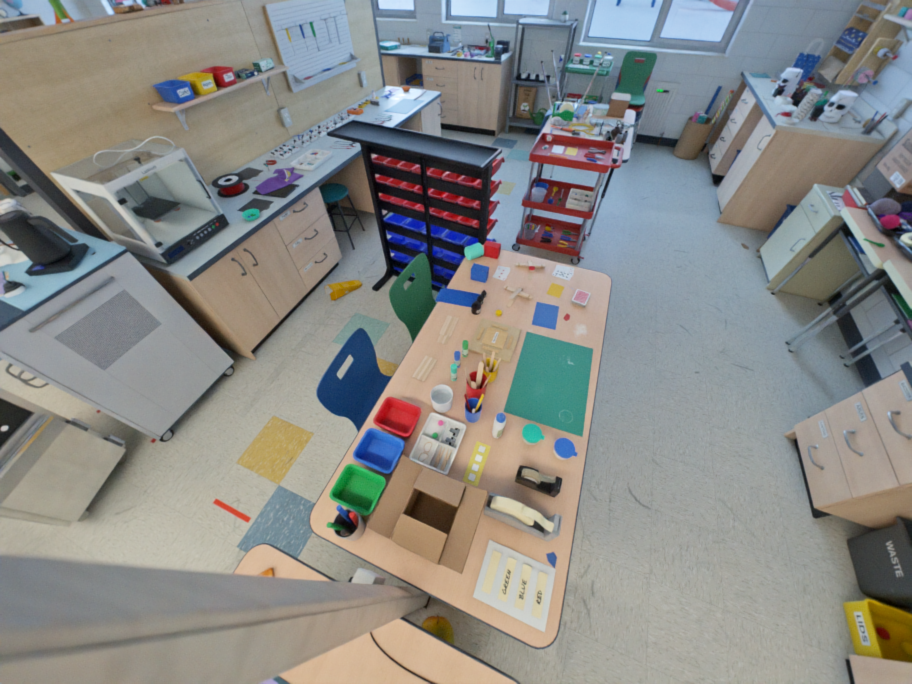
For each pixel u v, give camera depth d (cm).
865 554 139.0
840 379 204.1
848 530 151.9
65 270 125.3
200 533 154.9
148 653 12.5
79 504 149.7
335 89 292.9
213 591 18.0
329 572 145.1
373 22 311.0
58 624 9.4
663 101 392.0
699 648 127.5
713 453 176.2
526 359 129.3
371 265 280.2
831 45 317.0
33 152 142.4
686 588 139.7
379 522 83.8
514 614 80.6
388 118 291.9
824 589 138.2
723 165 350.3
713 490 164.4
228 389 204.9
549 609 81.4
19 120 136.0
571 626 132.6
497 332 136.2
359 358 138.2
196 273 162.0
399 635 87.5
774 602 135.9
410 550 81.8
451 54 402.8
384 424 112.8
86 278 127.6
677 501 161.6
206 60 194.1
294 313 245.7
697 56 359.6
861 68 261.4
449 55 404.2
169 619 13.2
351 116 291.8
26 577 10.5
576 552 148.8
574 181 371.0
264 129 241.9
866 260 186.5
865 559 138.4
